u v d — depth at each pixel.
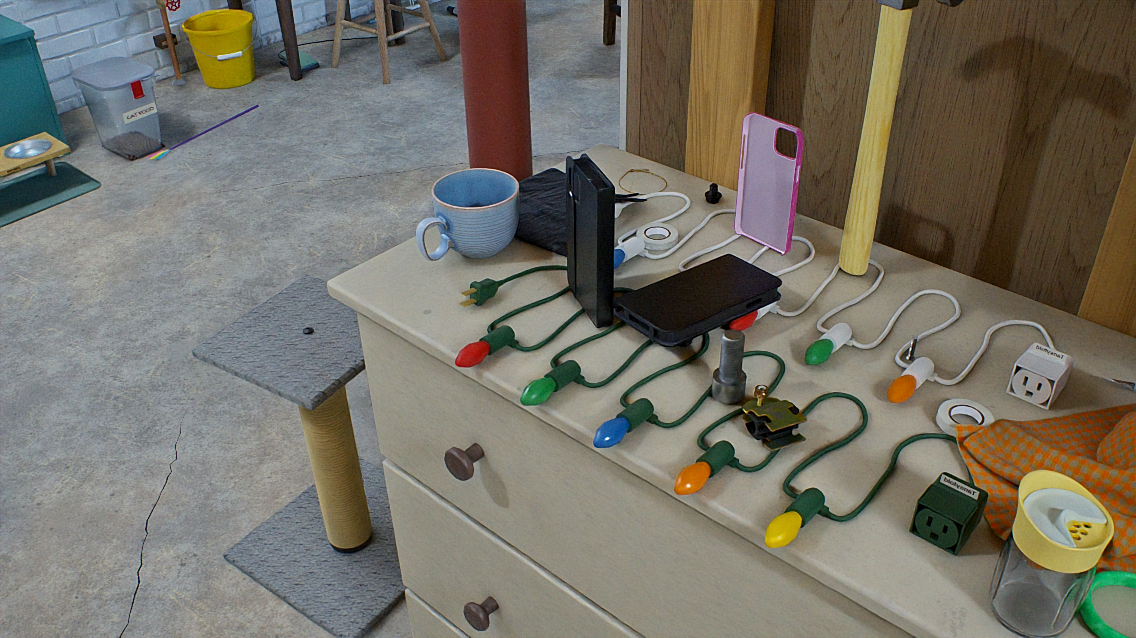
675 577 0.899
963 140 1.075
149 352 2.387
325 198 3.021
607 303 0.971
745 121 1.050
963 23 1.017
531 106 3.572
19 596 1.776
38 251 2.795
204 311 2.528
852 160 1.181
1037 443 0.809
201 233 2.860
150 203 3.019
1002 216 1.083
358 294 1.047
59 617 1.737
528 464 0.985
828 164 1.207
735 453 0.837
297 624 1.722
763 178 1.070
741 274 0.996
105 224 2.917
